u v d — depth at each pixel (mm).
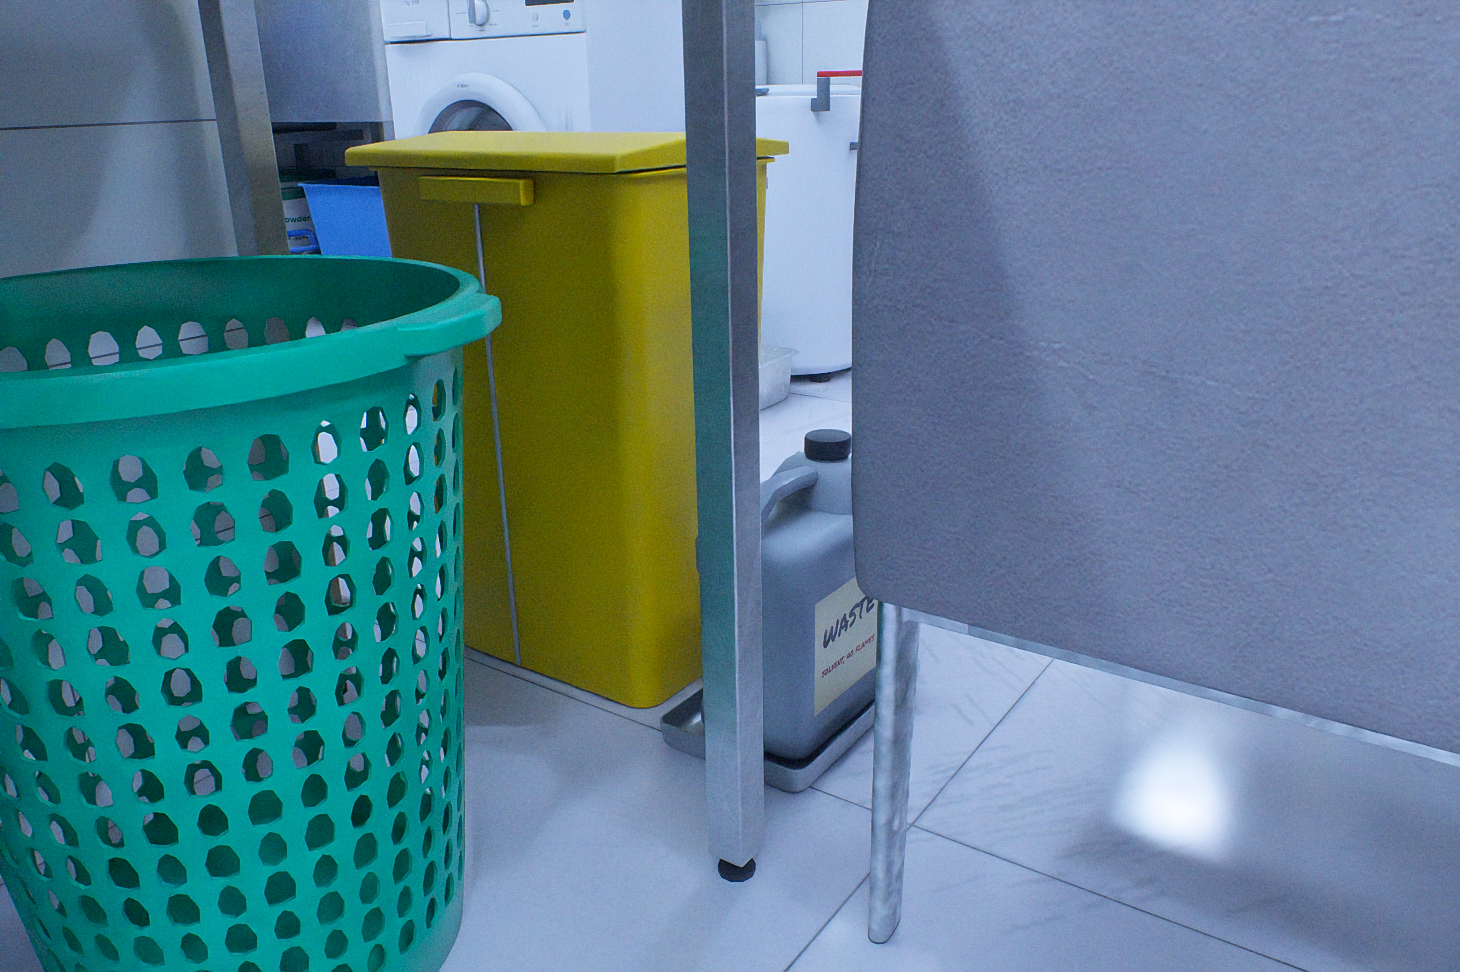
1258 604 592
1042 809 1006
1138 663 646
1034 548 657
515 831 991
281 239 1061
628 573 1119
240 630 1182
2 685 991
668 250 1034
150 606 905
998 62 591
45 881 668
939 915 880
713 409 786
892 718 786
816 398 2342
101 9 959
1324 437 547
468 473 1212
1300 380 545
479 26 2313
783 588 1011
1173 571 613
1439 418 516
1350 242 516
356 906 728
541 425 1121
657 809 1017
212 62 1000
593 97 2221
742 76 717
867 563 735
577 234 1013
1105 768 1064
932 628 1345
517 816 1011
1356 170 507
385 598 676
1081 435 619
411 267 835
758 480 821
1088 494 627
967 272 632
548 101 2271
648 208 998
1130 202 569
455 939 860
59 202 960
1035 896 898
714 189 733
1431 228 496
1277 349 547
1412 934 848
